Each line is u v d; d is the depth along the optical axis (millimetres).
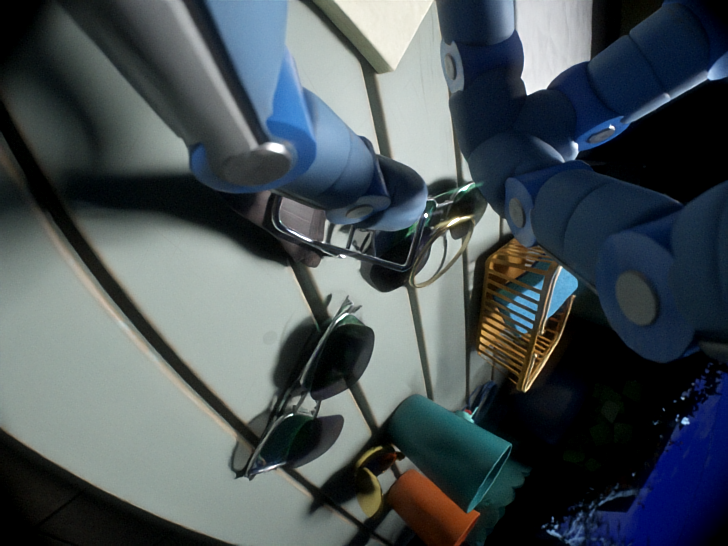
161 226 107
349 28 125
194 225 116
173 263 114
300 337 174
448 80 73
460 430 249
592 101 56
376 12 126
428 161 206
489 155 67
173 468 137
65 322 89
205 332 132
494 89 63
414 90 176
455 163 230
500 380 550
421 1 141
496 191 66
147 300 110
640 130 1283
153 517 847
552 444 504
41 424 87
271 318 156
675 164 1144
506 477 438
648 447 395
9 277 73
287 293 159
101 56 74
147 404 120
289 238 125
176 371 136
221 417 159
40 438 88
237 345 146
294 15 113
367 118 159
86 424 101
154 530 859
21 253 74
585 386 489
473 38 57
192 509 152
